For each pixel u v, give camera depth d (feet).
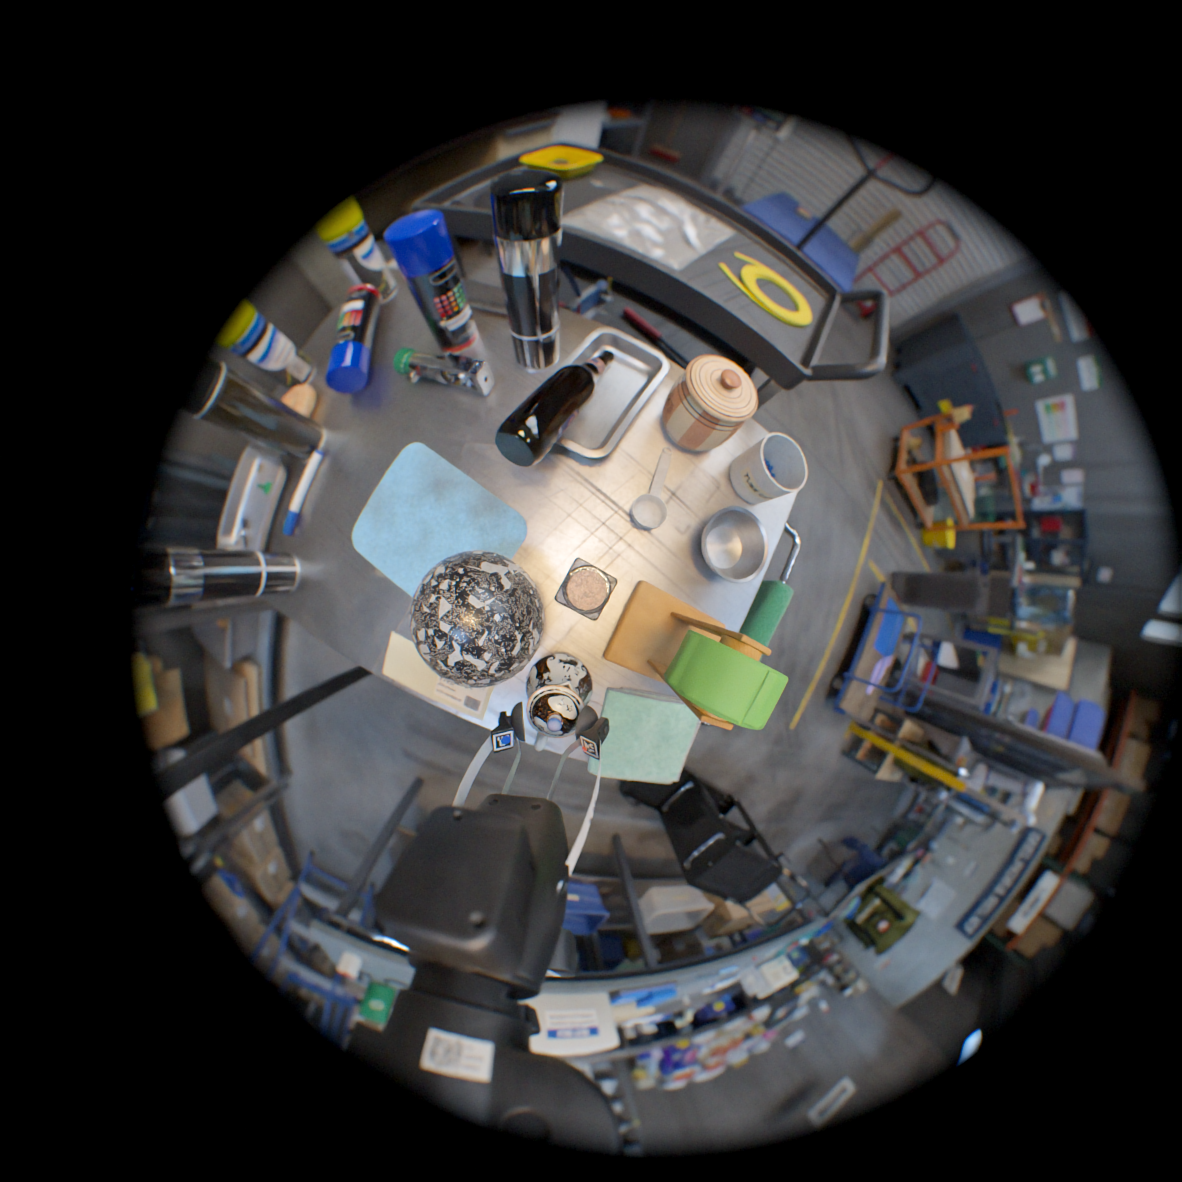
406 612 0.901
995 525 3.614
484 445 0.888
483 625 0.657
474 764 0.510
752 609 1.615
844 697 4.733
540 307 0.532
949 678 6.148
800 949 7.093
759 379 3.698
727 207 0.558
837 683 5.162
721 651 0.615
